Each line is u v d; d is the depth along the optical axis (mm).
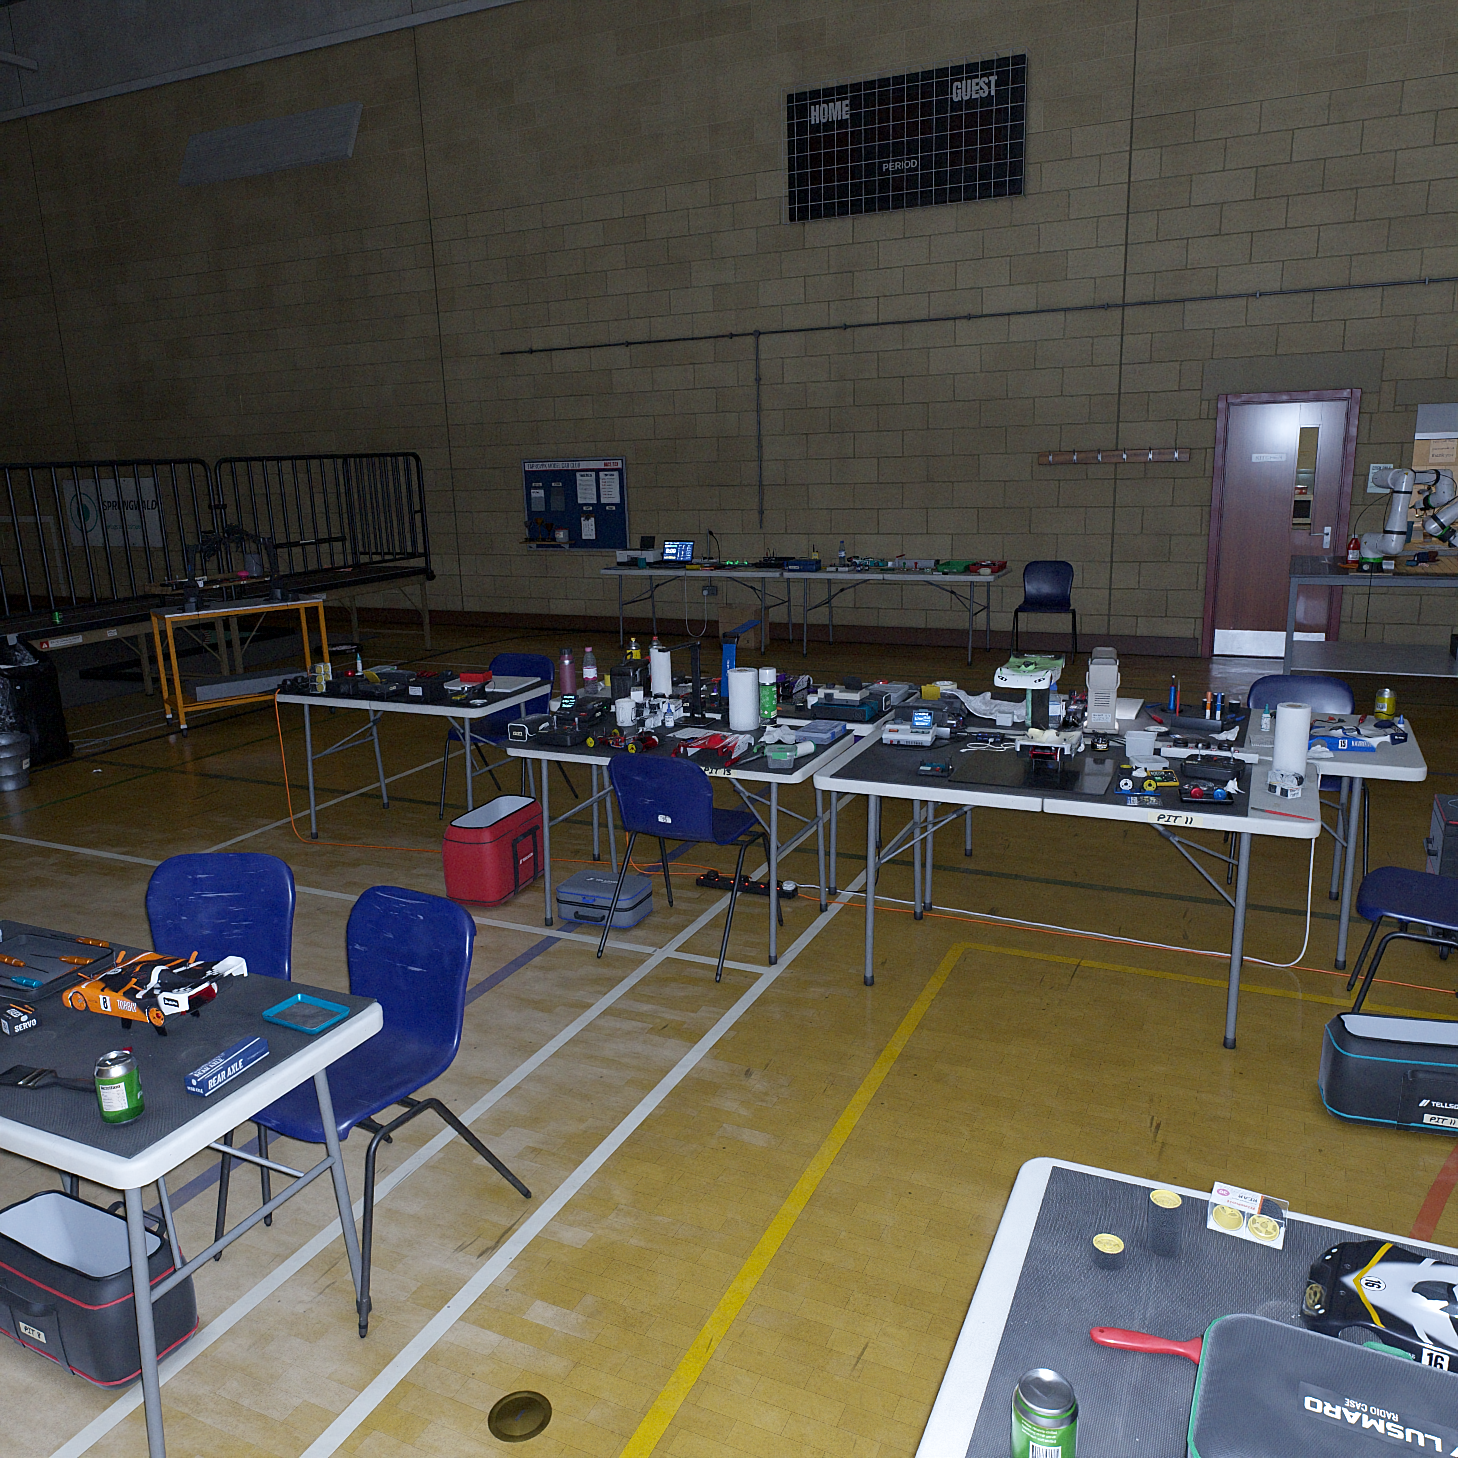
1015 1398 1193
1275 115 8486
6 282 14607
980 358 9762
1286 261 8662
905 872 5017
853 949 4273
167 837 5823
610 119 10688
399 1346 2439
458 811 6088
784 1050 3577
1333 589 9013
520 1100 3350
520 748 4351
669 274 10783
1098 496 9606
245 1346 2453
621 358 11187
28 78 13668
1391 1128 3065
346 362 12610
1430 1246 1559
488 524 12290
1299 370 8784
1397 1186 2843
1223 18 8489
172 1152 1893
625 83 10549
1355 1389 1143
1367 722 4312
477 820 4991
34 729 7246
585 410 11484
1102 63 8886
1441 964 3998
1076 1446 1184
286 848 5598
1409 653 8198
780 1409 2247
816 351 10350
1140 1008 3763
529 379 11678
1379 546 7398
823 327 10252
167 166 13066
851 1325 2455
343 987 4105
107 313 13979
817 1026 3718
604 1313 2512
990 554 10095
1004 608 10149
